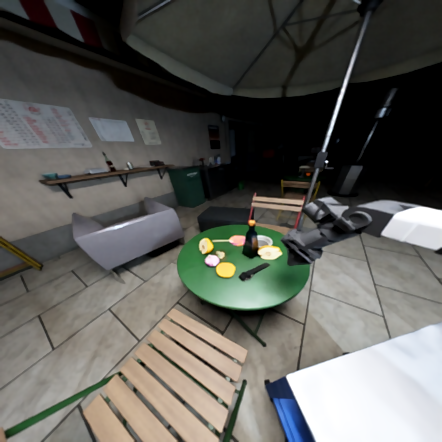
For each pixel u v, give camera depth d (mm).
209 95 2717
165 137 2396
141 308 1065
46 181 1305
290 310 986
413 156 8299
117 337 904
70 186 1640
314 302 1025
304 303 1023
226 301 475
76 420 625
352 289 1097
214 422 380
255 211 2561
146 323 968
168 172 2593
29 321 1030
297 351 788
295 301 1041
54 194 1557
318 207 326
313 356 765
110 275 1386
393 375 307
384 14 1003
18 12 791
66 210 1670
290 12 983
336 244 1592
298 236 367
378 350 344
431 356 329
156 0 725
